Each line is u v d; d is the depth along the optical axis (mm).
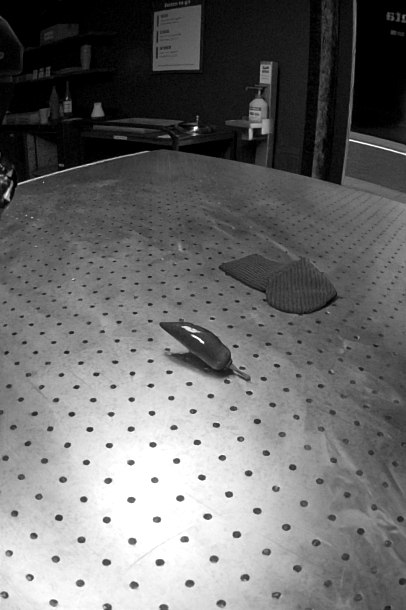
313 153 1836
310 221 761
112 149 2596
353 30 1555
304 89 1712
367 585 191
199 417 333
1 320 444
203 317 464
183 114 2257
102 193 892
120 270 560
